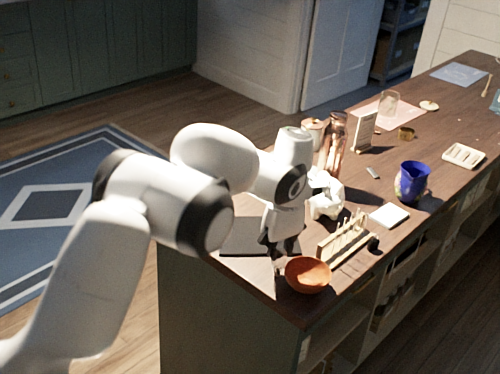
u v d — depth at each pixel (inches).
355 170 73.62
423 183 65.51
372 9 174.21
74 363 86.42
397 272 85.32
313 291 51.15
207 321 64.21
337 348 86.23
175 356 74.02
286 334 54.25
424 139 83.11
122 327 93.31
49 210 118.61
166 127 155.38
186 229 27.45
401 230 63.07
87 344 26.07
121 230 25.83
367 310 77.89
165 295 69.03
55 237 111.30
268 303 52.95
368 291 76.65
